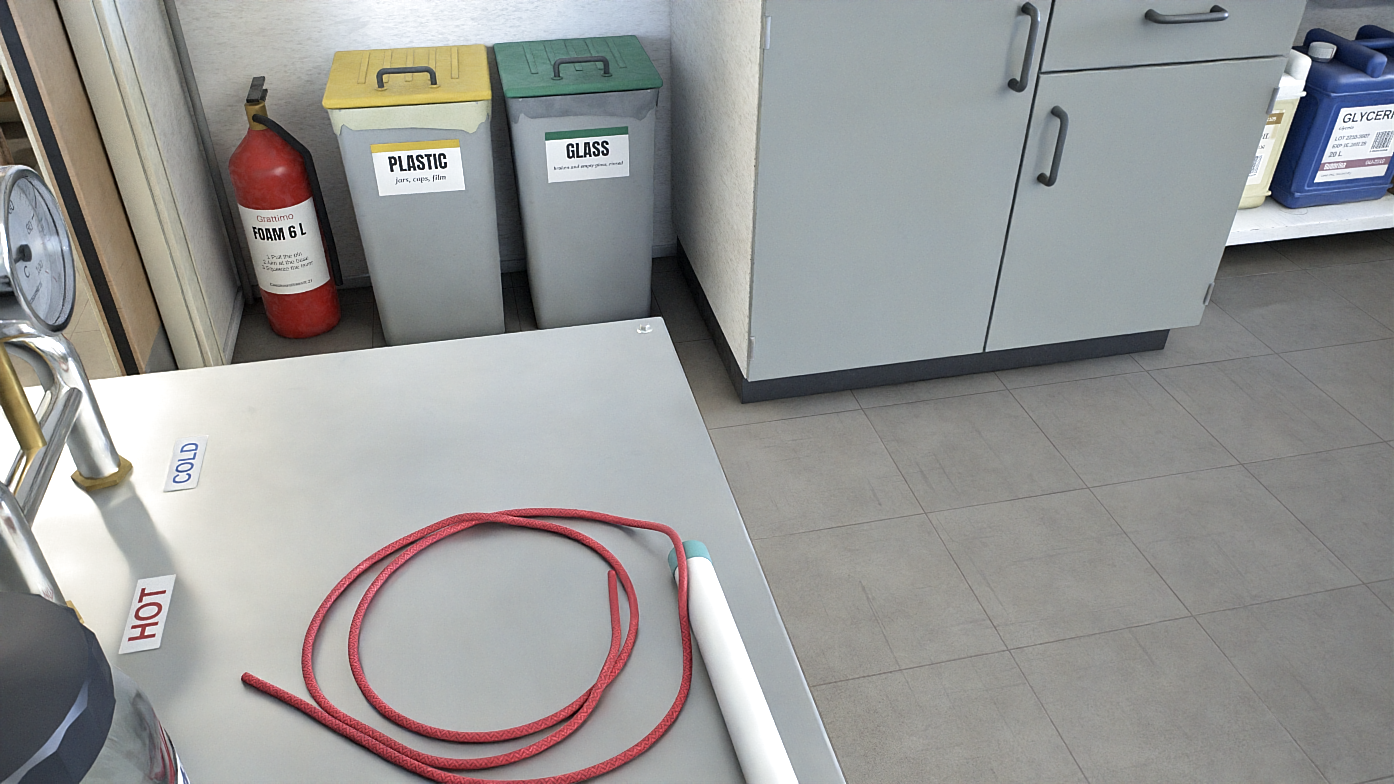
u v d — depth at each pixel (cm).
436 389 68.2
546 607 52.9
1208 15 181.4
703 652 49.1
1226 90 195.8
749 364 206.5
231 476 60.9
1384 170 263.7
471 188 216.7
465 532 57.3
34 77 161.6
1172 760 151.2
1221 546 187.4
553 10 232.9
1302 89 247.4
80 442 58.3
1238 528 191.3
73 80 175.6
